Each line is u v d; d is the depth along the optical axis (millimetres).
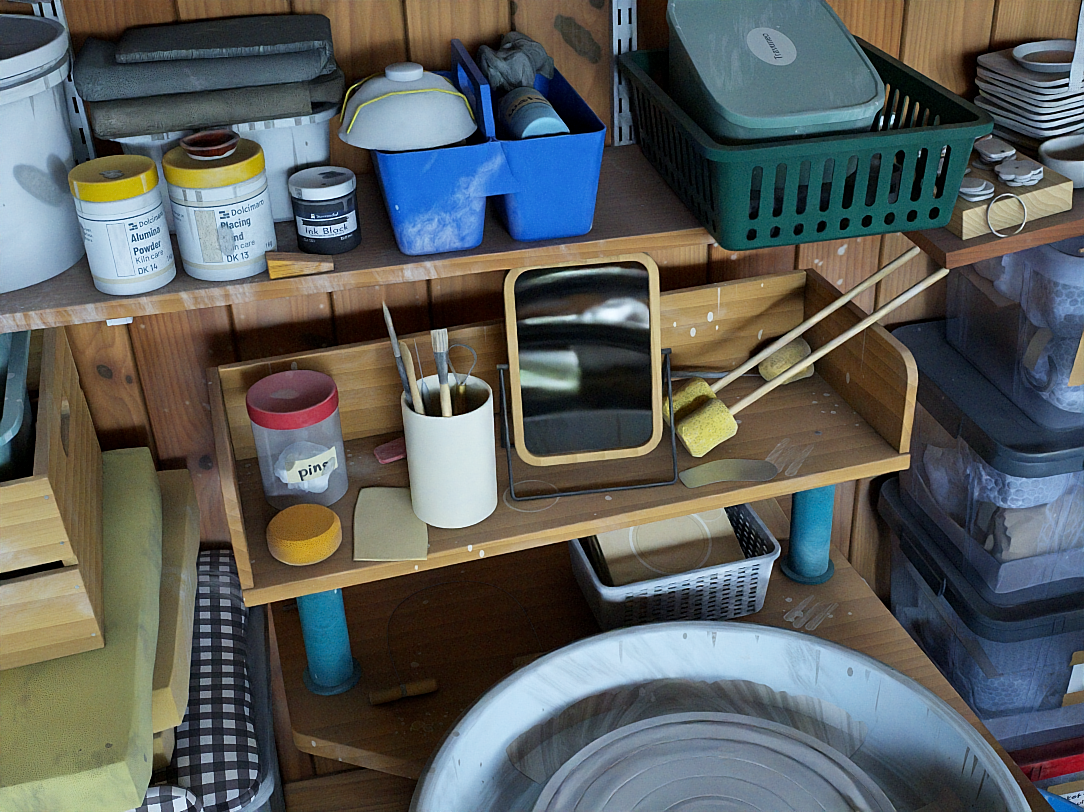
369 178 1342
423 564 1184
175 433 1475
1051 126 1355
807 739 1136
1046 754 1625
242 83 1127
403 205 1122
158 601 1246
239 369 1284
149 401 1448
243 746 1241
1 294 1120
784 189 1108
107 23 1241
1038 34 1469
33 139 1085
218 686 1306
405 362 1129
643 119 1327
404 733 1229
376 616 1384
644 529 1376
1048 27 1467
